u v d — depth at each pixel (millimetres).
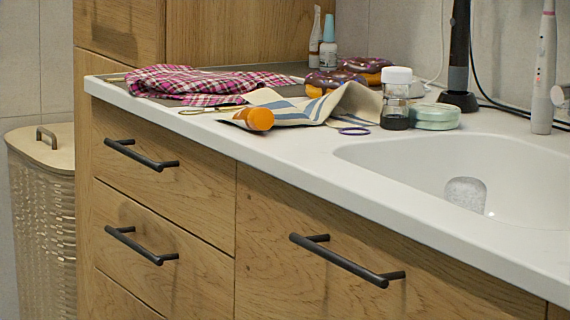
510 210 1847
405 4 2293
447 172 1885
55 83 3253
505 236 1399
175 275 2065
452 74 2024
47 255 2981
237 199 1855
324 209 1655
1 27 3152
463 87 2027
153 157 2084
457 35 2005
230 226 1883
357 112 1965
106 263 2309
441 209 1496
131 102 2103
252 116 1826
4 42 3165
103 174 2273
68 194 2875
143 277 2175
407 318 1524
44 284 3031
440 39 2218
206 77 2108
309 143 1801
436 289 1468
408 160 1856
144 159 2009
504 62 2081
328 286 1669
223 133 1850
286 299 1767
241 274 1871
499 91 2100
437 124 1893
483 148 1887
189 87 2067
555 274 1280
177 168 2012
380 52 2377
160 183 2073
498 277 1351
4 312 3344
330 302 1669
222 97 2045
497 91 2105
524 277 1314
